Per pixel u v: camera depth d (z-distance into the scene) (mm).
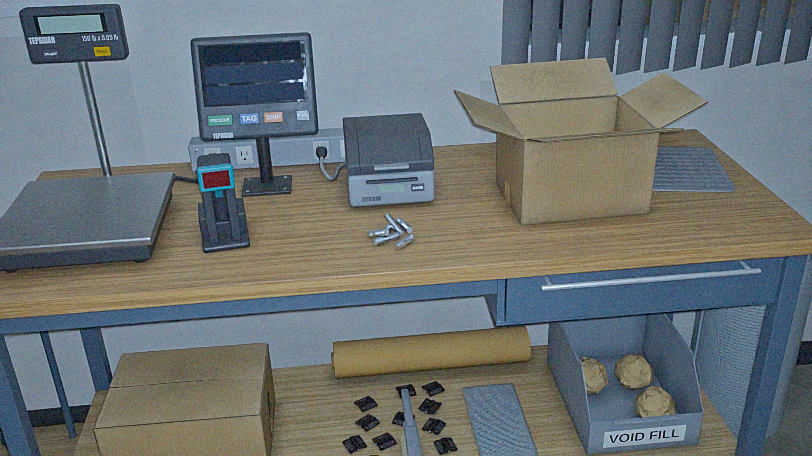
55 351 2434
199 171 1638
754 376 1952
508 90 1935
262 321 2465
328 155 2130
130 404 2026
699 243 1711
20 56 2027
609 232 1764
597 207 1808
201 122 1900
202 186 1653
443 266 1654
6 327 1649
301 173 2091
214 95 1890
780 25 2174
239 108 1901
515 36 2102
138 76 2080
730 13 2151
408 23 2092
